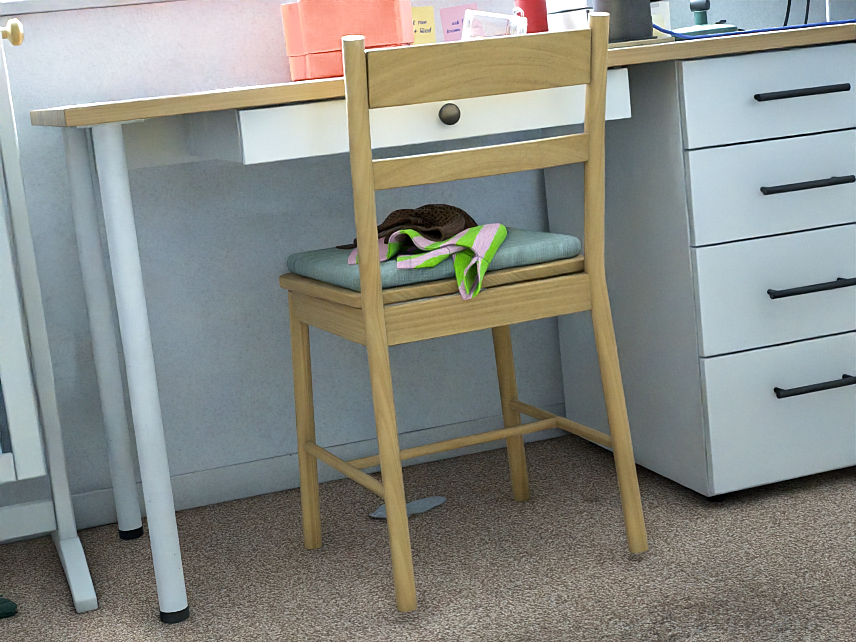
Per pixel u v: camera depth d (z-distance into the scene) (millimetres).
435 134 2123
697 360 2331
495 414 2882
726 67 2262
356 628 2029
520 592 2099
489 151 1990
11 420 2263
